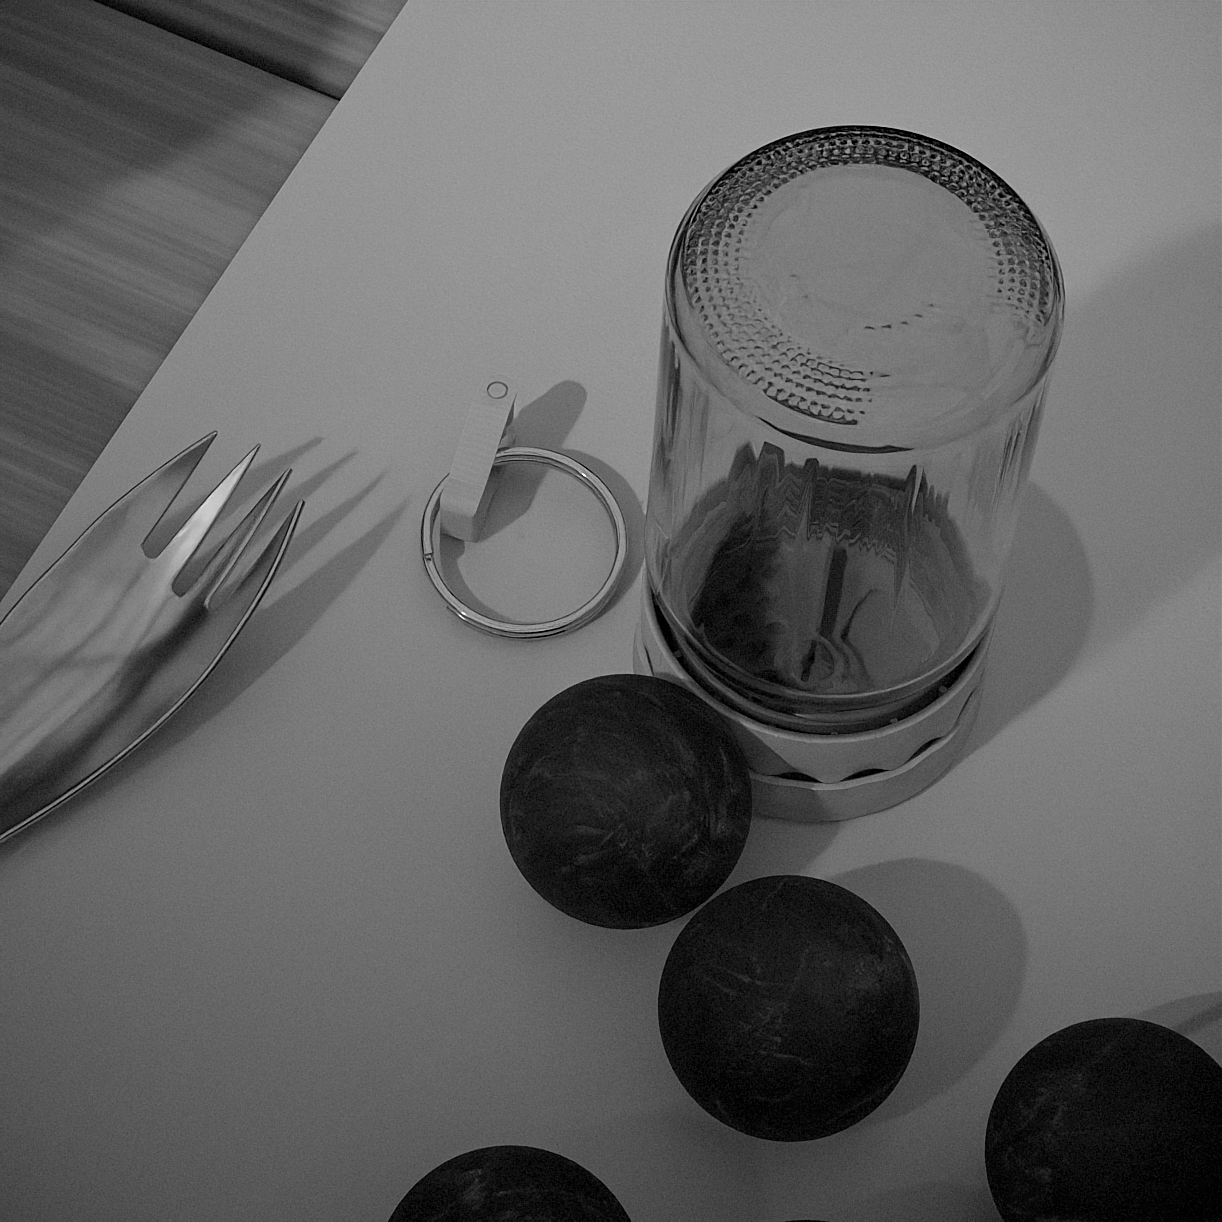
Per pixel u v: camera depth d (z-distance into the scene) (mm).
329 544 554
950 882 525
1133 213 594
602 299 582
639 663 533
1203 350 579
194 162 596
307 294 580
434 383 571
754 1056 476
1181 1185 465
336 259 585
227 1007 510
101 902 519
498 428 551
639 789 492
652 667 527
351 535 555
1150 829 530
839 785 520
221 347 574
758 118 603
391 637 545
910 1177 499
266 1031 508
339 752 534
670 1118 503
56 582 540
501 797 506
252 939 516
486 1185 461
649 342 577
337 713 537
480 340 576
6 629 536
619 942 518
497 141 599
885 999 480
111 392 570
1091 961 518
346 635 545
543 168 596
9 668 536
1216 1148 468
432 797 530
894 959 485
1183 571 556
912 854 527
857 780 521
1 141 598
